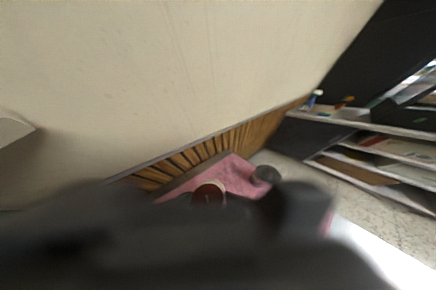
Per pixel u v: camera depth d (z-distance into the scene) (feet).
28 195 0.586
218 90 0.975
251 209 0.171
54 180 0.618
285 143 4.204
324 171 3.955
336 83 3.618
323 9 1.185
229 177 1.427
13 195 0.547
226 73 0.906
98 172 0.756
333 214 0.990
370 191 3.243
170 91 0.708
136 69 0.533
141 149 0.860
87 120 0.540
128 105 0.610
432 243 2.262
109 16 0.393
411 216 2.685
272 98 1.945
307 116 2.966
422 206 2.618
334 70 3.462
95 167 0.719
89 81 0.462
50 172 0.582
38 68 0.371
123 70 0.506
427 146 2.022
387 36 2.531
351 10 1.653
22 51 0.337
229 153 1.887
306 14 1.062
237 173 1.478
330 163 3.685
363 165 2.926
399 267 0.708
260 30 0.844
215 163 1.684
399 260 0.733
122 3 0.392
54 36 0.353
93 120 0.555
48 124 0.467
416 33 2.298
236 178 1.406
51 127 0.479
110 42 0.431
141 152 0.879
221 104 1.132
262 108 1.952
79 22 0.365
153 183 1.259
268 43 0.990
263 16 0.782
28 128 0.373
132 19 0.429
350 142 2.926
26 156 0.488
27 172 0.524
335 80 3.590
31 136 0.459
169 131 0.922
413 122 1.905
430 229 2.453
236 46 0.801
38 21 0.324
